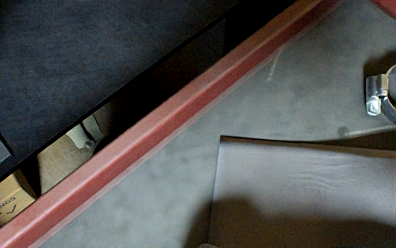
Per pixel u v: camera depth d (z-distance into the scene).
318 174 0.250
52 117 0.328
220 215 0.241
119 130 1.023
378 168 0.236
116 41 0.360
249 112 0.272
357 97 0.277
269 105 0.274
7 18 0.373
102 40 0.361
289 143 0.261
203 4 0.377
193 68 0.813
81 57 0.353
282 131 0.266
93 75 0.345
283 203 0.244
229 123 0.269
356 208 0.231
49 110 0.331
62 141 1.012
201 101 0.262
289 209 0.242
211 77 0.258
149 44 0.358
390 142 0.262
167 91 1.026
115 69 0.347
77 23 0.369
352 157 0.248
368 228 0.224
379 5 0.317
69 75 0.345
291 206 0.243
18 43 0.361
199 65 0.584
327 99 0.276
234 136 0.265
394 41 0.297
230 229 0.238
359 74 0.284
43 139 0.320
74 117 0.328
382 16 0.307
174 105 0.250
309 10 0.284
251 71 0.286
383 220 0.220
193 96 0.253
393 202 0.219
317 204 0.242
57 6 0.378
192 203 0.246
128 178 0.254
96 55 0.354
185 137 0.265
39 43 0.360
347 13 0.308
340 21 0.305
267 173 0.252
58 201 0.225
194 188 0.250
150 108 1.049
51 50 0.357
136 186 0.251
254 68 0.287
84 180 0.230
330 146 0.257
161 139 0.259
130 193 0.249
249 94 0.278
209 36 0.507
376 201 0.226
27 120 0.327
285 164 0.255
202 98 0.259
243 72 0.277
